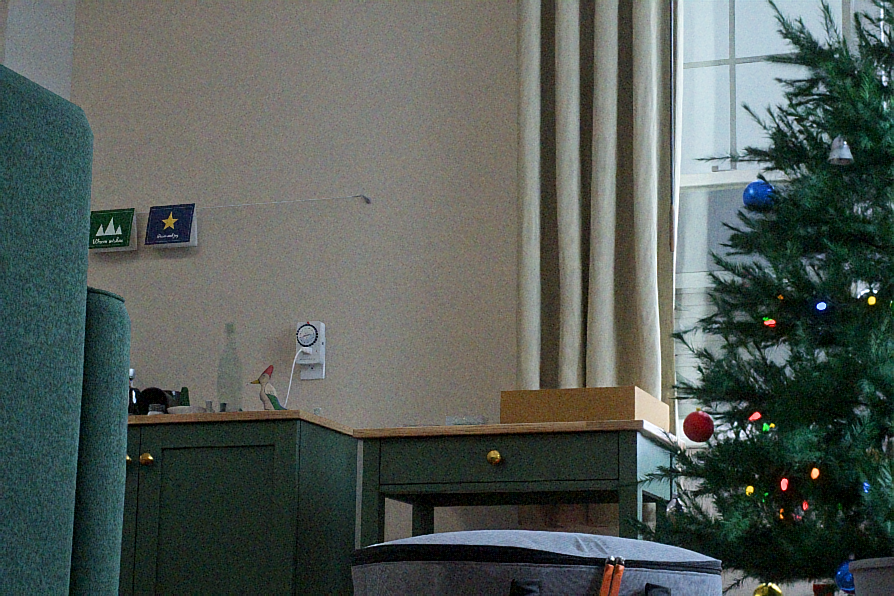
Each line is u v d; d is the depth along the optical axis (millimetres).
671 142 4912
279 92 5538
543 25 5200
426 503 4893
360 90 5452
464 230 5263
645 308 4872
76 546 2430
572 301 4958
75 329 2398
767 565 3751
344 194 5406
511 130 5273
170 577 4940
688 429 3701
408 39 5431
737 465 3458
